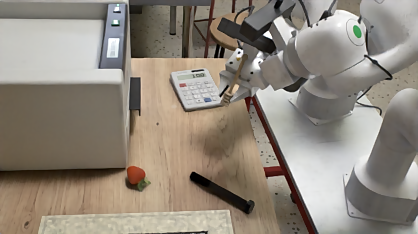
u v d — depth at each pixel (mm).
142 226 819
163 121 1057
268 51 831
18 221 816
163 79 1188
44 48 941
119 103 819
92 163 903
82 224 815
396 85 2562
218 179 925
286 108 1248
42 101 800
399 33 669
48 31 996
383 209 943
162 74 1206
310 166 1078
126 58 945
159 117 1067
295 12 921
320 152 1118
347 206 984
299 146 1131
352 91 697
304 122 1206
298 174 1055
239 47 953
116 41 902
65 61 908
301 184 1031
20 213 830
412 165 992
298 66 728
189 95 1116
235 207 872
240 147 1004
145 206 860
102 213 841
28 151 868
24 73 790
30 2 1014
